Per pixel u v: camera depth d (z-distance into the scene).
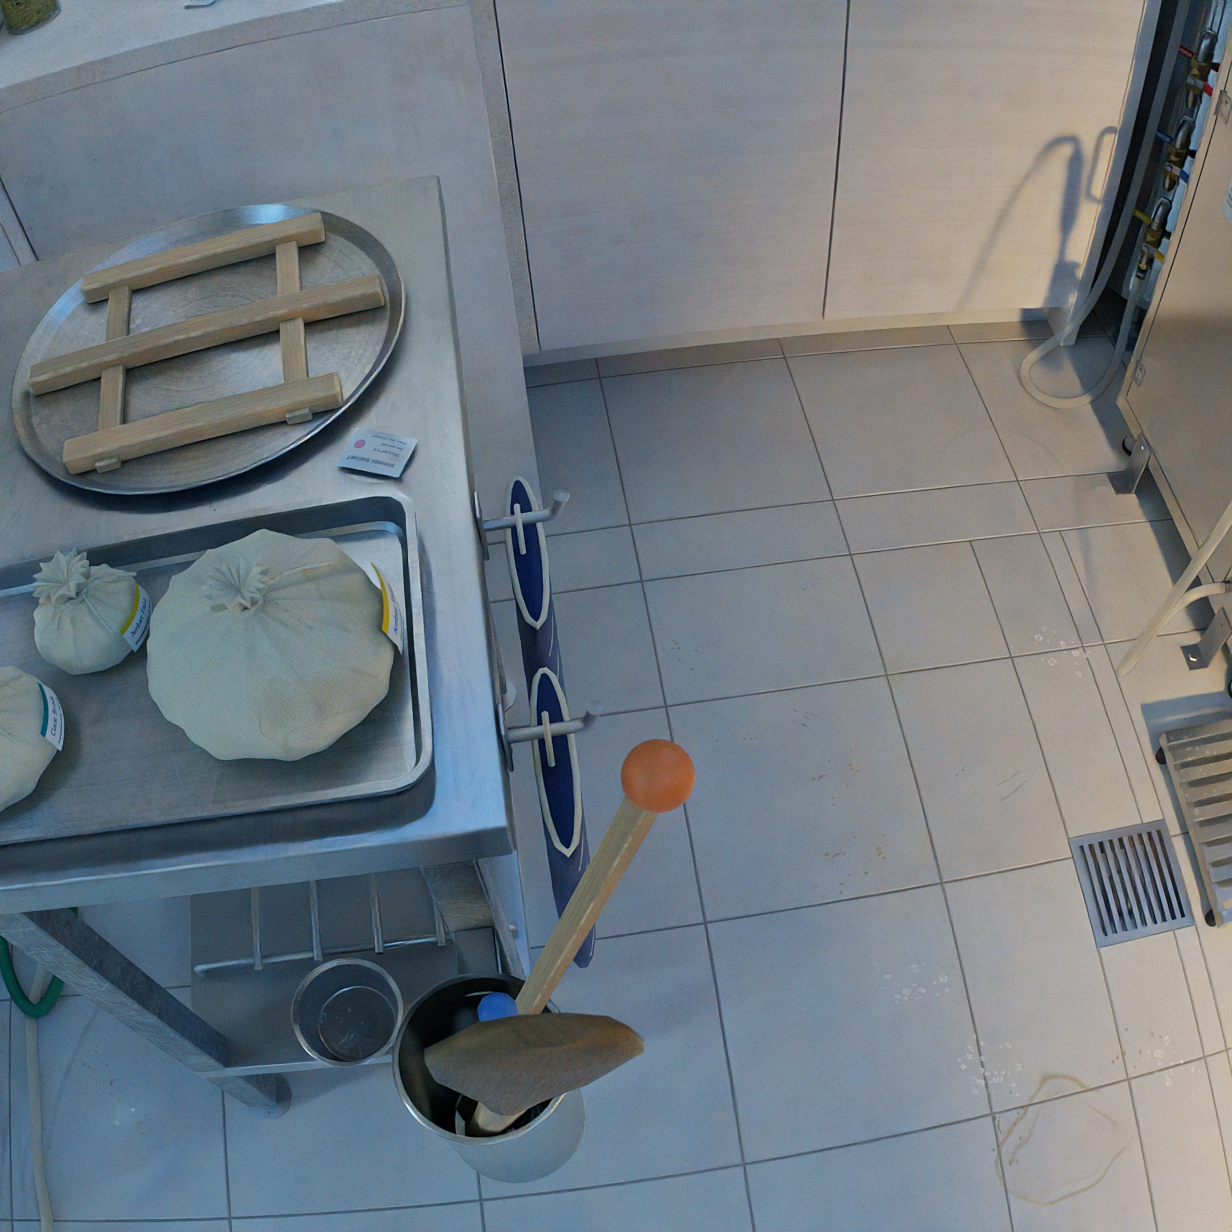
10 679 0.695
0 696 0.698
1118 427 1.781
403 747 0.705
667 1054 1.394
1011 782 1.513
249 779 0.704
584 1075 0.456
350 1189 1.347
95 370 0.875
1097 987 1.369
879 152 1.514
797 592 1.680
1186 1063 1.306
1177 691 1.549
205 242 0.924
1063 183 1.560
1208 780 1.481
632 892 1.495
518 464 1.658
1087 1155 1.271
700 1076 1.377
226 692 0.671
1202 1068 1.299
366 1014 1.222
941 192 1.580
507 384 1.520
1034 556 1.676
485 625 0.743
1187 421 1.495
